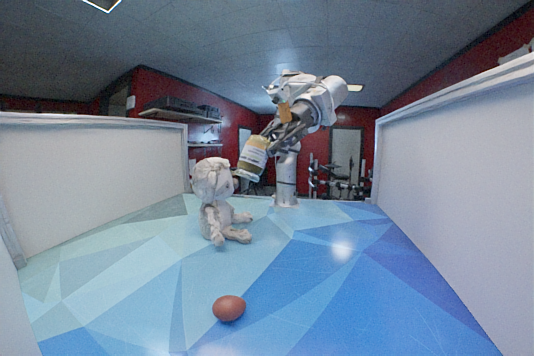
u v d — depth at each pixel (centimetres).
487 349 11.5
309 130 64.1
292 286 42.9
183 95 189.4
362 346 23.6
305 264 52.8
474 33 51.1
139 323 22.5
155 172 102.8
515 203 17.0
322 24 95.5
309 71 185.1
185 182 134.7
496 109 20.6
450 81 101.6
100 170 60.2
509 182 18.9
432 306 28.7
